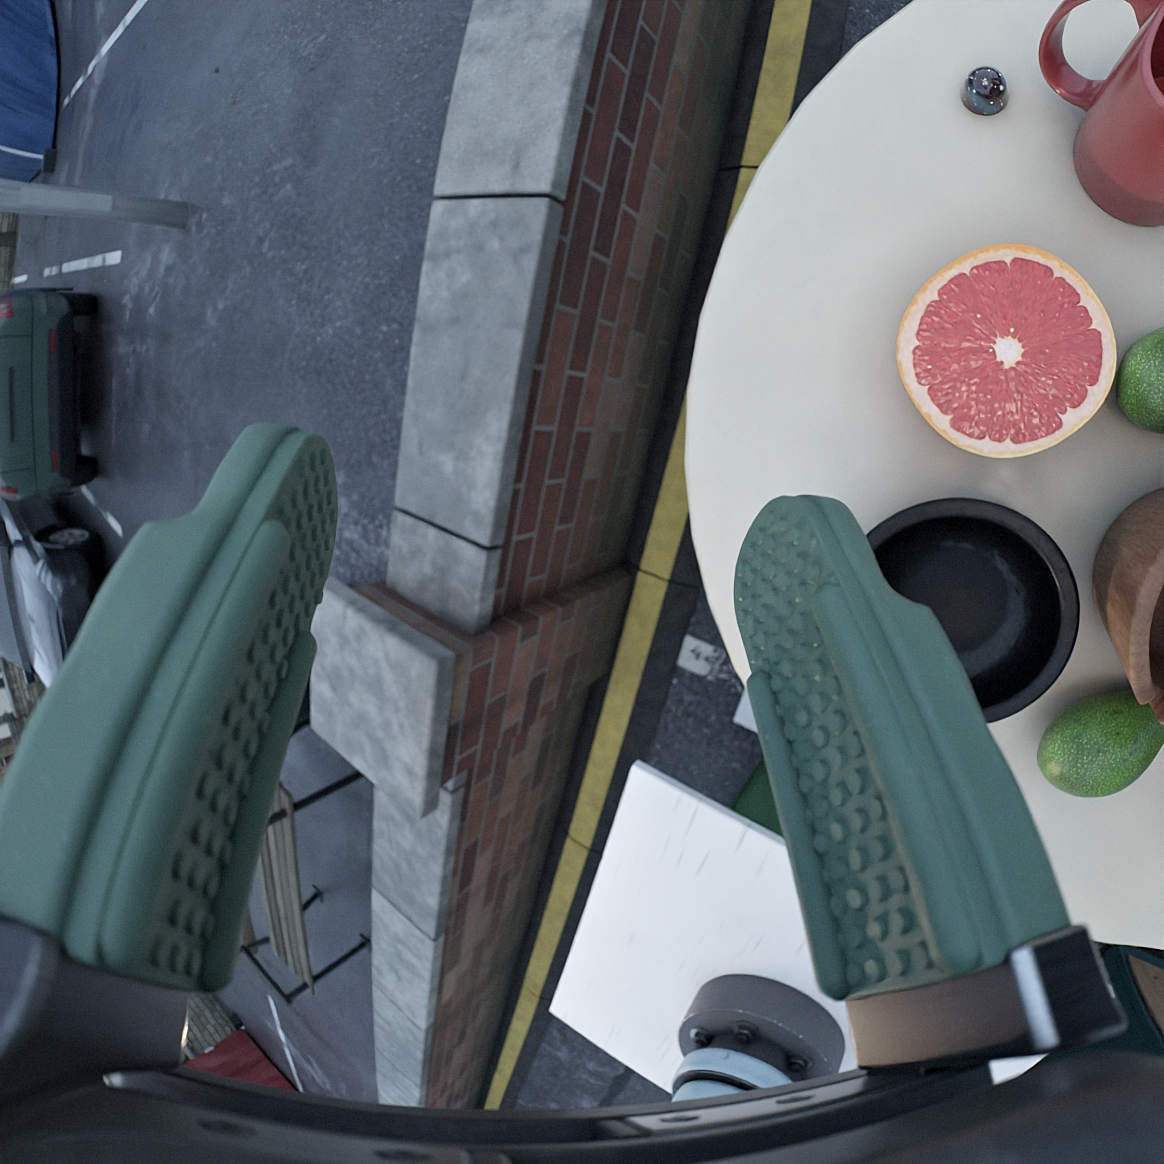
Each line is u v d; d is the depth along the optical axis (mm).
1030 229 249
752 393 361
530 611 1217
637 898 522
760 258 339
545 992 2215
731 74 1125
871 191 292
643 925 525
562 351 1015
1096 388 221
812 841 69
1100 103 175
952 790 52
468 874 1516
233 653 51
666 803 480
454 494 1020
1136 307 225
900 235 290
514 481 1041
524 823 1730
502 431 929
